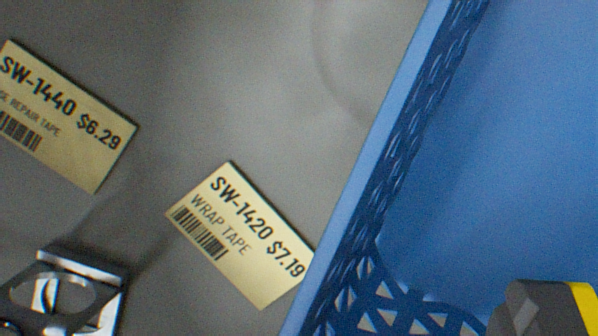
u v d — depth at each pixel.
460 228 0.268
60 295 0.281
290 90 0.257
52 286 0.278
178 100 0.257
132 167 0.265
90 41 0.250
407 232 0.268
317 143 0.263
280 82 0.256
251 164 0.265
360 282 0.250
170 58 0.252
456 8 0.161
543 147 0.259
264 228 0.271
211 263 0.277
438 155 0.259
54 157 0.261
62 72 0.253
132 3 0.246
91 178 0.264
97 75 0.254
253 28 0.250
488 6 0.243
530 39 0.246
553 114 0.255
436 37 0.141
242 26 0.249
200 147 0.263
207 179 0.264
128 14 0.247
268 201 0.270
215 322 0.285
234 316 0.285
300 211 0.271
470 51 0.247
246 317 0.285
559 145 0.258
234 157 0.264
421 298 0.272
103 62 0.252
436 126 0.255
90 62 0.252
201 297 0.282
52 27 0.248
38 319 0.239
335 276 0.194
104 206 0.269
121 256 0.276
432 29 0.137
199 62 0.253
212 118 0.259
